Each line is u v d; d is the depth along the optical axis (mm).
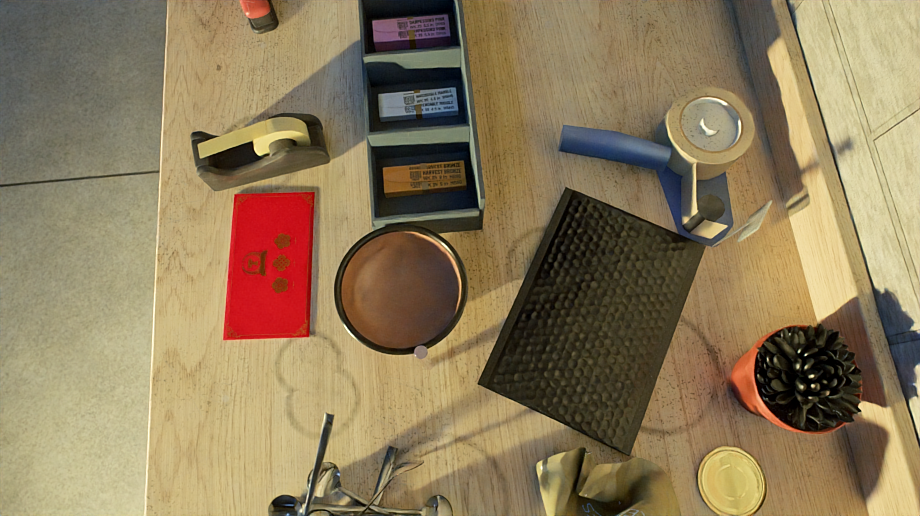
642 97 775
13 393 1523
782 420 584
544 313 682
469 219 675
